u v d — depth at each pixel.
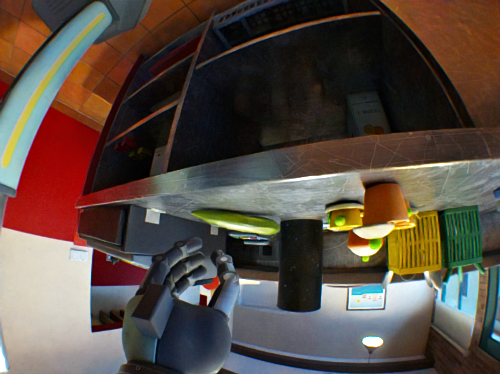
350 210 0.251
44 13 0.269
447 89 0.150
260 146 0.881
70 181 1.190
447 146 0.116
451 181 0.146
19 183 0.798
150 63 0.788
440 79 0.160
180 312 0.114
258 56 0.433
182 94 0.449
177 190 0.270
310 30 0.336
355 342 2.059
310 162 0.186
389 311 1.975
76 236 0.547
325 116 0.647
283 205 0.301
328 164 0.176
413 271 0.287
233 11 0.531
